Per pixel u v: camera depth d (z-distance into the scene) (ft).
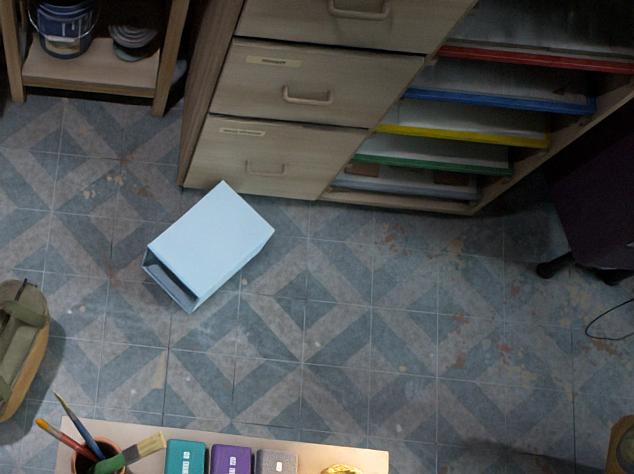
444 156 5.031
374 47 3.758
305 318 5.646
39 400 5.515
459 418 5.484
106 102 6.030
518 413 5.492
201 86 4.685
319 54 3.862
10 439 5.454
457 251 5.759
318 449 2.603
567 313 5.653
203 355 5.586
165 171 5.902
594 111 4.211
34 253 5.758
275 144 4.819
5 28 5.087
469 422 5.478
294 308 5.663
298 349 5.595
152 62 5.651
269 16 3.618
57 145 5.950
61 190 5.868
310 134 4.649
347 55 3.849
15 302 4.306
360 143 4.768
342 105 4.296
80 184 5.879
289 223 5.809
